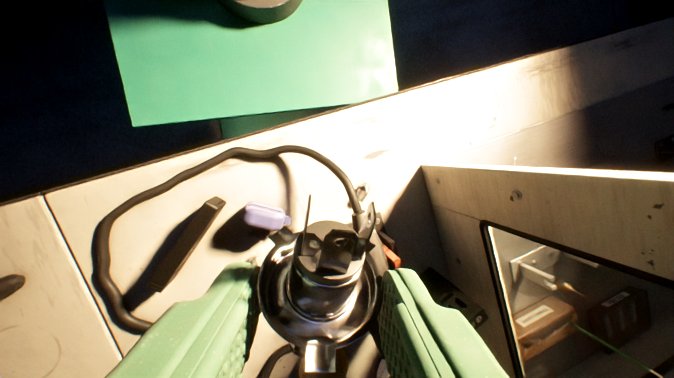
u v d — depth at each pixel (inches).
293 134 14.14
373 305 3.19
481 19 56.07
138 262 12.84
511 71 17.16
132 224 12.65
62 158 40.50
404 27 52.10
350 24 17.38
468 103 16.57
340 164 14.89
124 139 42.25
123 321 12.50
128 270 12.76
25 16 38.20
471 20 55.52
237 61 15.92
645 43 19.82
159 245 13.00
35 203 11.69
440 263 16.96
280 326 2.77
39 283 11.95
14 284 11.22
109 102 41.40
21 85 38.67
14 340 11.88
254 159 13.76
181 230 13.19
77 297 12.34
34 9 38.38
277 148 13.29
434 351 2.03
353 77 17.70
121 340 12.91
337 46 17.29
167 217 12.99
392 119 15.43
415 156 15.97
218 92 15.80
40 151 39.79
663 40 20.25
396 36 51.84
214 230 13.55
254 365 14.57
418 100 15.74
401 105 15.50
